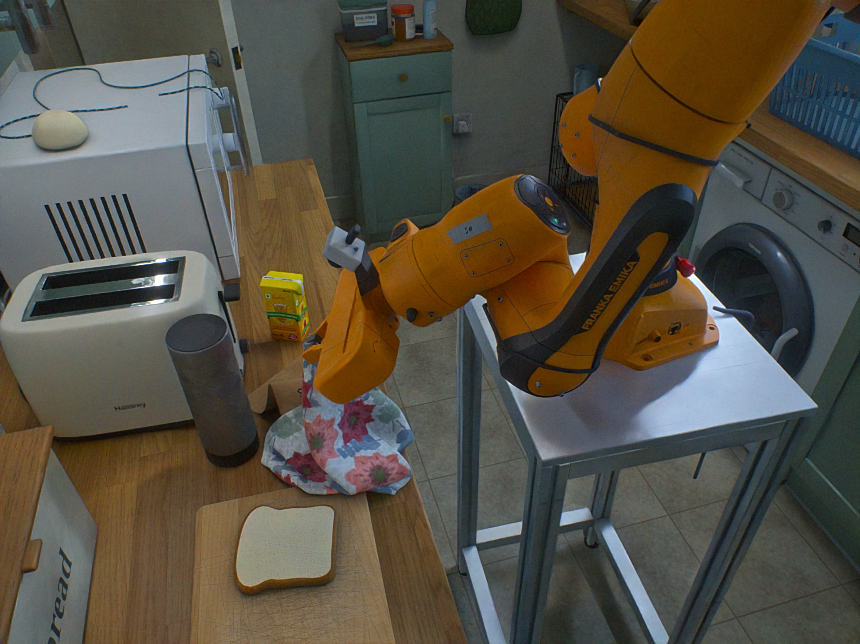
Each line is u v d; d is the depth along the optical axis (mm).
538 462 832
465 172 3195
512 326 634
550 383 626
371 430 868
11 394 965
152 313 796
